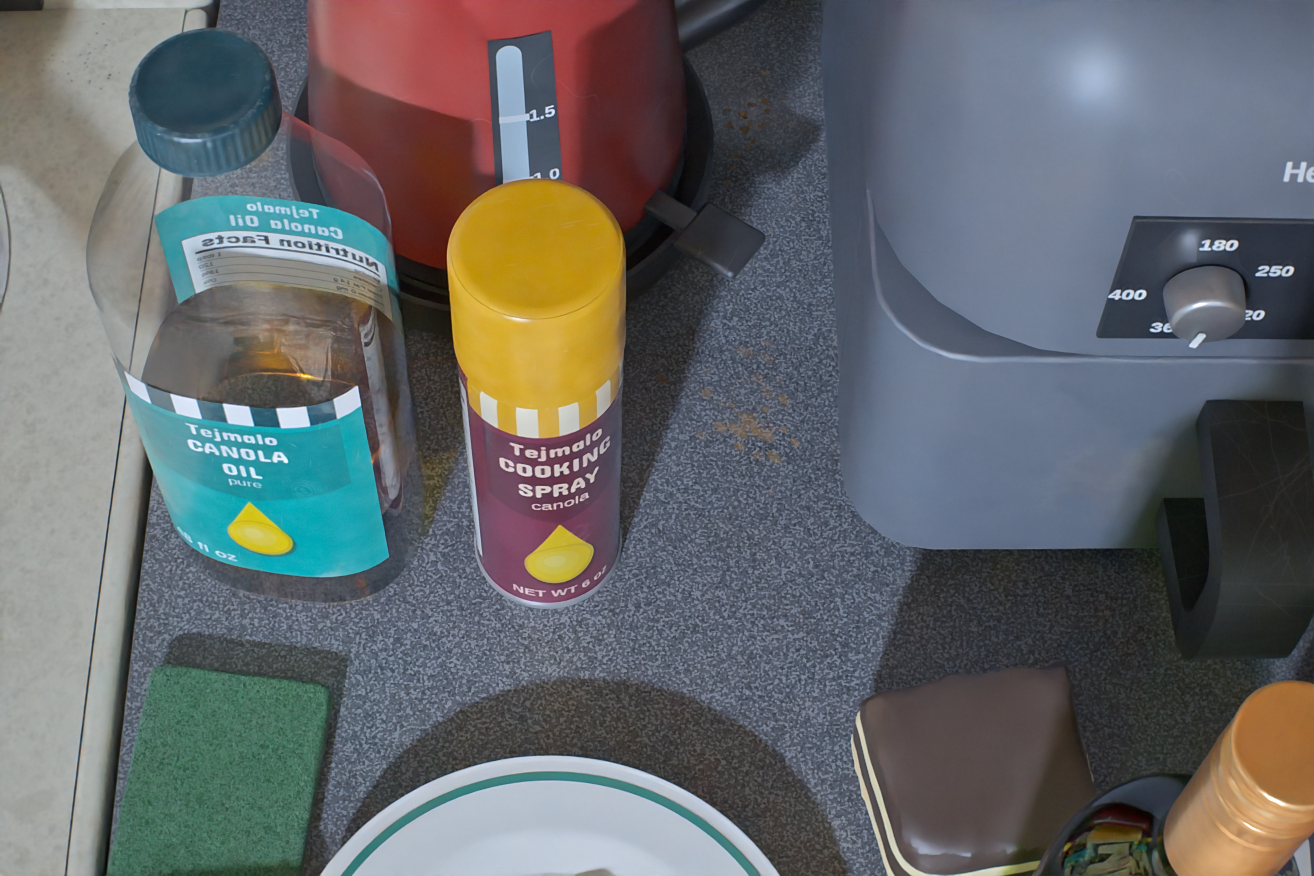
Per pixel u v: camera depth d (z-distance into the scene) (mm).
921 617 816
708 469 846
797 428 856
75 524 829
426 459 846
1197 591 738
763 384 866
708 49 951
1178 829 504
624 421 856
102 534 827
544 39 750
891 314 692
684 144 902
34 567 819
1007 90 599
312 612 812
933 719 737
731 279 846
